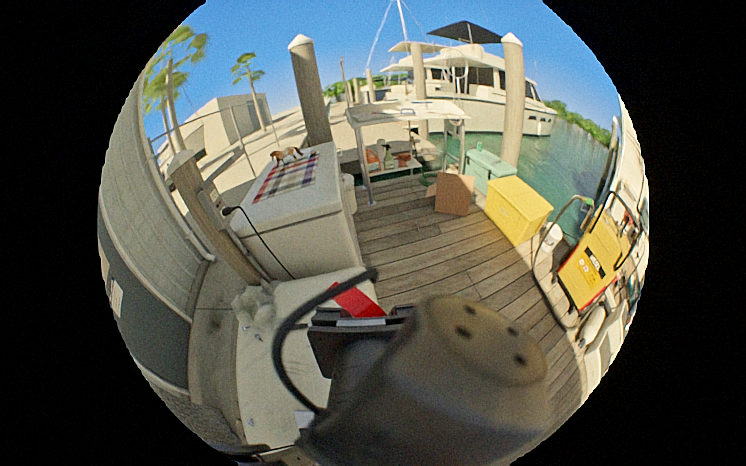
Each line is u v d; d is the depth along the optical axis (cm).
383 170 192.5
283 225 70.6
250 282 72.4
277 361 5.0
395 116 157.9
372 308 21.8
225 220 52.6
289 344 48.1
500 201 140.3
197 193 40.9
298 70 137.1
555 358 48.0
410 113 155.3
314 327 12.7
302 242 75.9
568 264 75.5
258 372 38.1
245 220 67.7
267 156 479.9
